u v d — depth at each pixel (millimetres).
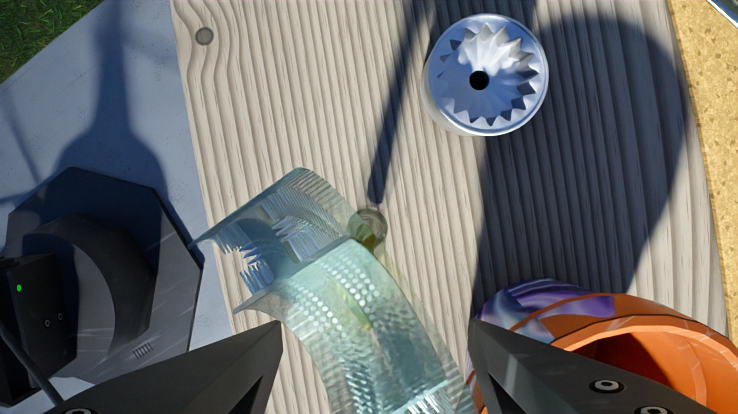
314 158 262
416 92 257
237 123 260
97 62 454
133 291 424
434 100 208
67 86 457
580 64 254
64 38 452
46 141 463
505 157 260
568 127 258
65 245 390
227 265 269
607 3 250
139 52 452
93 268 391
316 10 253
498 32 217
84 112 459
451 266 267
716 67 248
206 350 110
